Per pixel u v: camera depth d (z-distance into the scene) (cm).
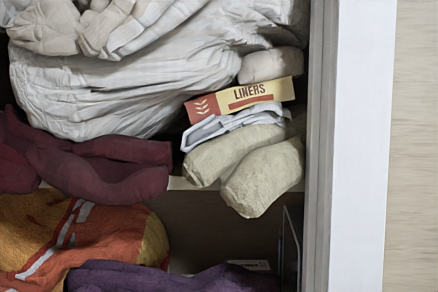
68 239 81.2
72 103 56.4
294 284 70.0
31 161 57.5
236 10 54.8
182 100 60.9
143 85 56.2
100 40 49.2
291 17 55.4
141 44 49.7
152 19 48.5
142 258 82.3
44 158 58.5
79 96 55.8
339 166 48.5
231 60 56.0
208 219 96.2
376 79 47.1
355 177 48.4
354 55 47.0
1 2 53.3
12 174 56.8
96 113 58.0
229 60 56.0
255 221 95.9
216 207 95.8
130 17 48.7
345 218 49.0
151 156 56.8
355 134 47.9
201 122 58.1
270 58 57.4
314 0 52.1
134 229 85.6
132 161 56.8
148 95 56.8
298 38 61.6
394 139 49.3
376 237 48.9
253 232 96.2
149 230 88.2
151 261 84.7
